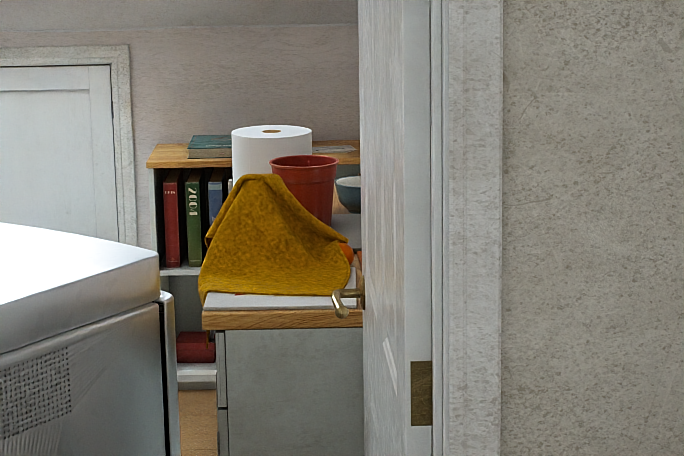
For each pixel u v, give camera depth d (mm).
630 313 1885
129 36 5355
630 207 1856
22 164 5457
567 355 1895
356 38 5370
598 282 1875
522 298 1878
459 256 1854
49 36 5350
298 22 5346
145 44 5362
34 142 5441
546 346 1892
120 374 3023
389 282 2243
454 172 1832
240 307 3032
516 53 1813
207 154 5124
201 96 5405
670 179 1849
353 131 5441
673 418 1916
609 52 1814
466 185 1837
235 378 3047
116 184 5469
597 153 1840
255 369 3043
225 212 3360
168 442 3187
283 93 5408
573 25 1806
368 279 2754
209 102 5410
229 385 3050
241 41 5365
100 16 5284
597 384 1904
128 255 3104
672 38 1812
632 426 1917
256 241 3308
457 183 1835
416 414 2018
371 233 2611
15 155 5450
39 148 5446
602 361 1898
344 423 3071
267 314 3019
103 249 3158
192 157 5126
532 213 1855
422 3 1903
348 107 5422
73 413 2924
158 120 5421
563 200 1852
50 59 5357
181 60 5376
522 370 1898
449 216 1846
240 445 3078
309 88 5405
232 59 5378
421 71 1921
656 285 1878
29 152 5448
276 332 3027
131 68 5379
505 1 1799
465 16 1792
